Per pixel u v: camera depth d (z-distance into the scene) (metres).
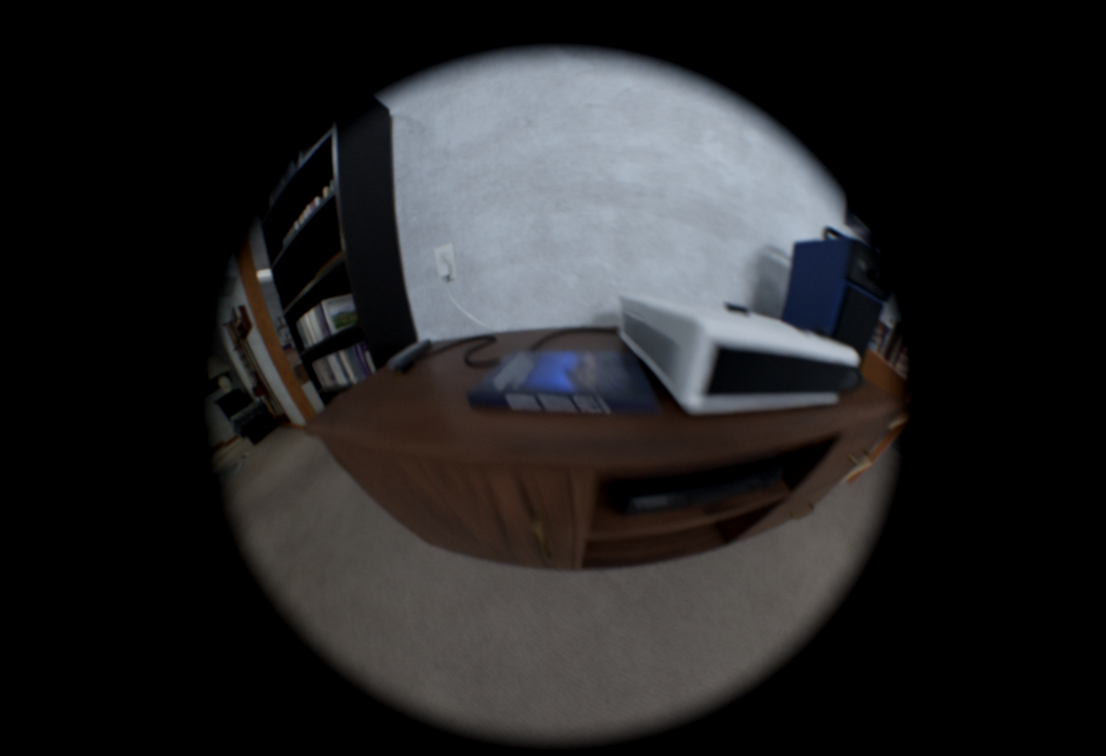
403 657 0.181
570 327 0.509
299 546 0.330
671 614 0.307
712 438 0.133
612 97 0.151
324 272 0.258
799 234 0.239
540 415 0.182
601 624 0.325
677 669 0.168
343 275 0.331
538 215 0.383
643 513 0.261
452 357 0.371
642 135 0.215
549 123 0.218
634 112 0.173
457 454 0.147
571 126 0.222
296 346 0.379
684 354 0.141
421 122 0.173
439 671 0.178
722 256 0.371
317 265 0.371
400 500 0.272
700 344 0.120
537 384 0.204
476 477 0.185
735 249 0.348
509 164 0.295
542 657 0.252
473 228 0.401
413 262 0.445
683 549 0.416
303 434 1.098
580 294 0.498
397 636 0.229
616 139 0.235
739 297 0.425
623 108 0.170
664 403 0.183
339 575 0.320
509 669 0.217
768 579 0.270
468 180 0.316
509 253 0.444
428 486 0.215
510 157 0.282
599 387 0.190
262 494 0.439
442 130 0.205
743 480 0.227
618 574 0.454
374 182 0.220
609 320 0.530
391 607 0.302
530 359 0.271
